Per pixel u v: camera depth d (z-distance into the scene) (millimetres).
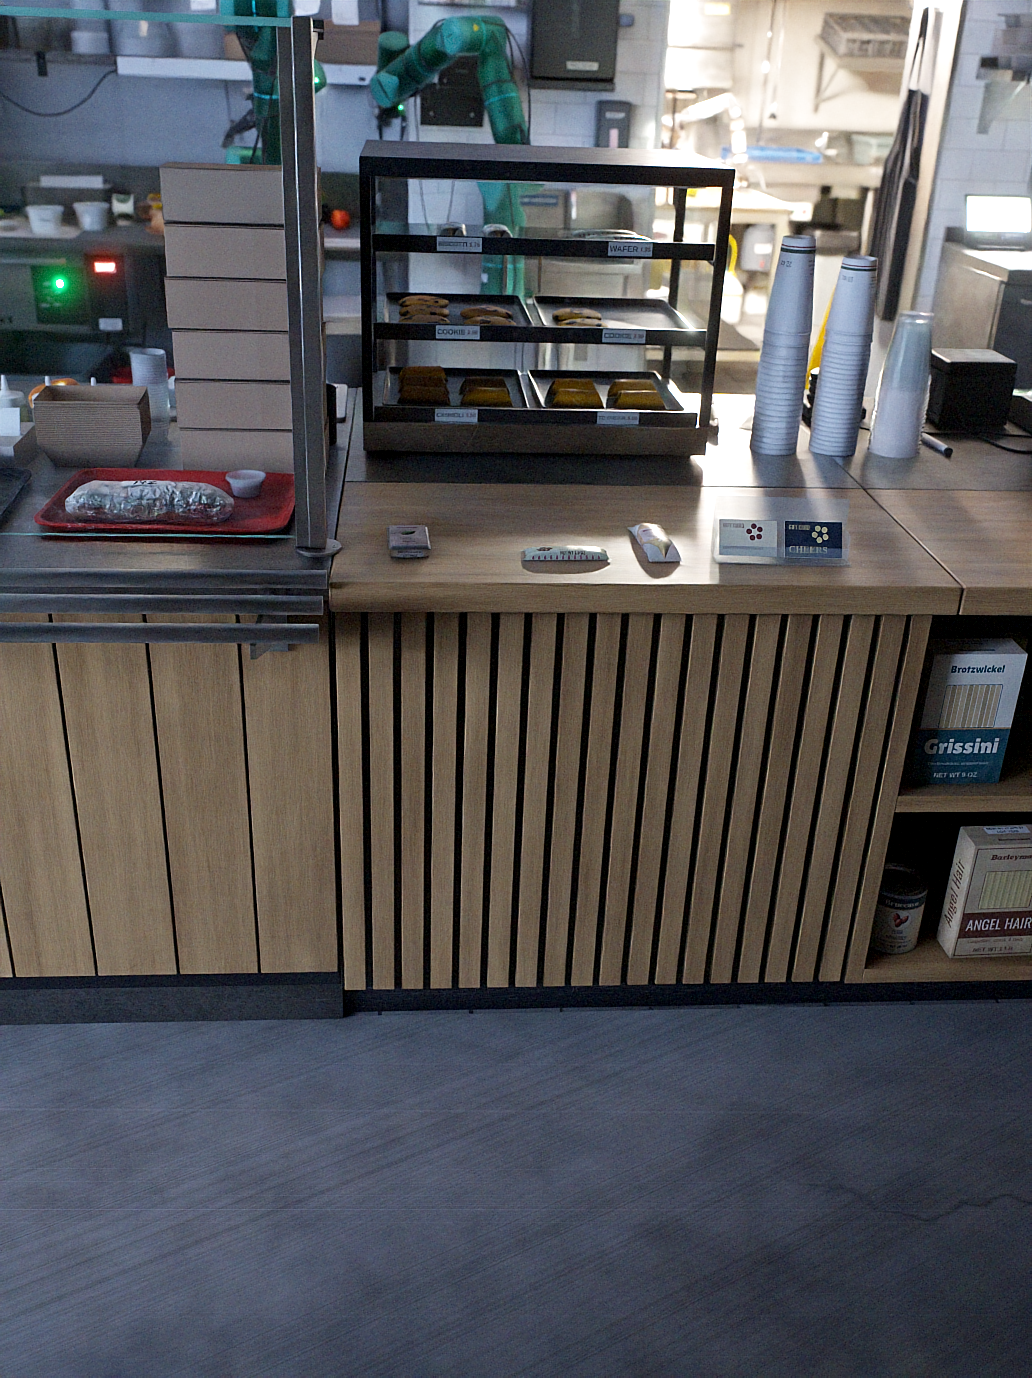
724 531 1930
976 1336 1723
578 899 2096
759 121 8210
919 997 2331
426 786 1999
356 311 3725
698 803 2049
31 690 1869
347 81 4378
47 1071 2097
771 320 2348
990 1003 2336
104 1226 1830
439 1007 2261
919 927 2255
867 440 2554
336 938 2100
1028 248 4768
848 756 2014
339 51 4376
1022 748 2214
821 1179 1955
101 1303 1719
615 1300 1752
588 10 4222
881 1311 1752
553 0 4202
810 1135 2034
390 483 2192
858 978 2211
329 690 1904
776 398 2389
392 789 1981
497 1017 2254
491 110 3725
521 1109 2061
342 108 4797
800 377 2381
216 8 4625
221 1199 1880
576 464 2333
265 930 2083
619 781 2004
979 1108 2100
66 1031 2182
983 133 4664
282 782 1966
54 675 1861
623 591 1820
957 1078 2160
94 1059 2126
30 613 1817
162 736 1917
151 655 1858
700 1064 2168
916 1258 1832
